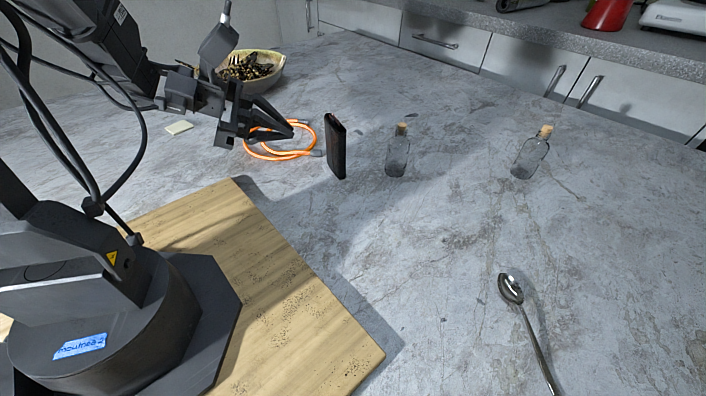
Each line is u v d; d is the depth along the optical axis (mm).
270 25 1872
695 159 575
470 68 1035
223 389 277
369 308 350
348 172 535
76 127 639
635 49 677
